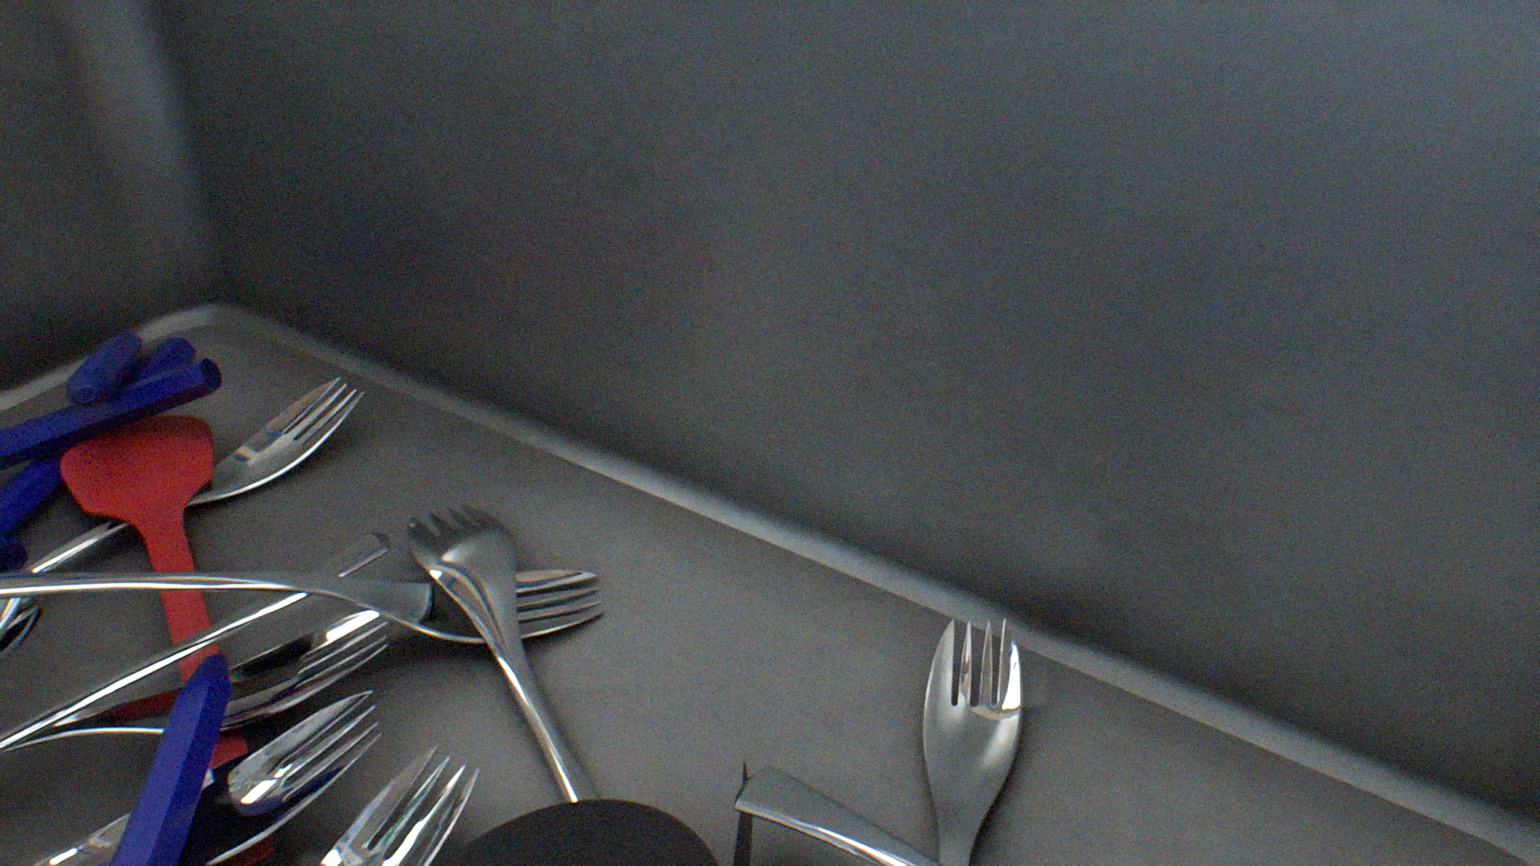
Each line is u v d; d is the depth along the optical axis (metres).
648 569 0.442
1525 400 0.313
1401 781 0.364
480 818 0.358
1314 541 0.354
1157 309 0.354
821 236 0.404
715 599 0.429
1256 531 0.362
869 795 0.364
